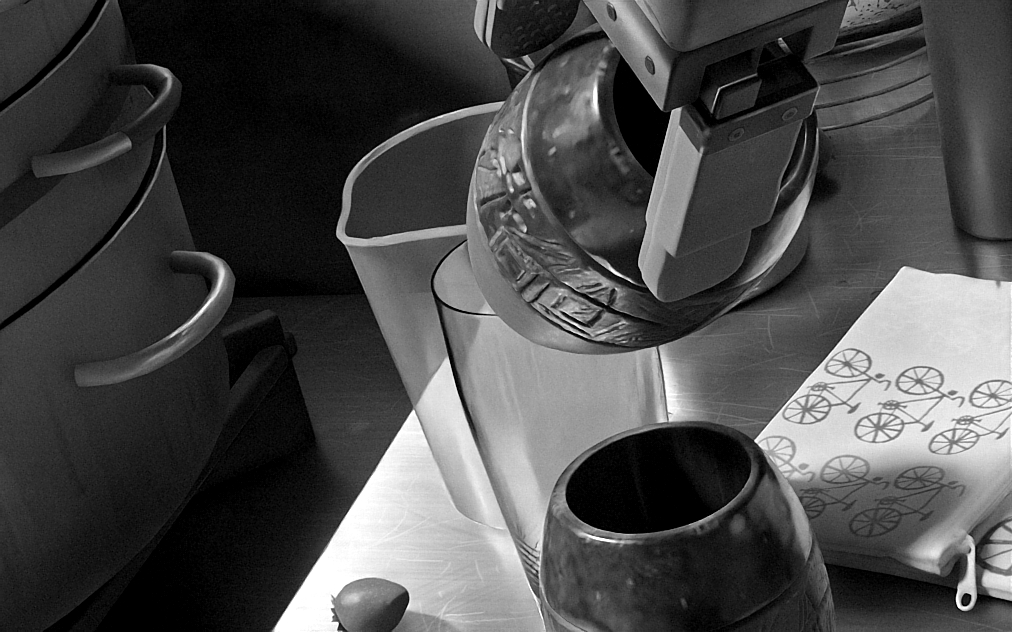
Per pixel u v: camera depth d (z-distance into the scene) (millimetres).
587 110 642
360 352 1454
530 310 692
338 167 1490
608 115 639
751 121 572
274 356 1326
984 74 992
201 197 1536
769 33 561
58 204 1067
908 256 1039
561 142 648
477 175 692
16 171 1042
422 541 930
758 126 575
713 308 675
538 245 665
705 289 660
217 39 1469
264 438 1355
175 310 1164
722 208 603
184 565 1292
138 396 1125
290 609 909
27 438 1065
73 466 1088
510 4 655
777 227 653
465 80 1428
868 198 1092
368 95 1456
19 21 1041
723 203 601
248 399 1296
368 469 1336
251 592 1255
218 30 1465
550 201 654
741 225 614
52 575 1089
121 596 1279
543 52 1025
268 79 1472
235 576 1271
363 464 1341
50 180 1059
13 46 1037
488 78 1422
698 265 628
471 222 702
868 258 1045
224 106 1493
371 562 925
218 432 1206
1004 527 842
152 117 1057
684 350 1012
